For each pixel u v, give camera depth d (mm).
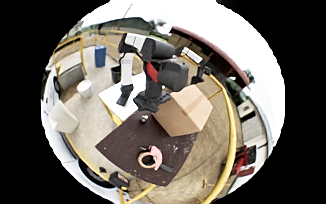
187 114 292
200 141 2170
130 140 345
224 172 116
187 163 1502
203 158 1756
